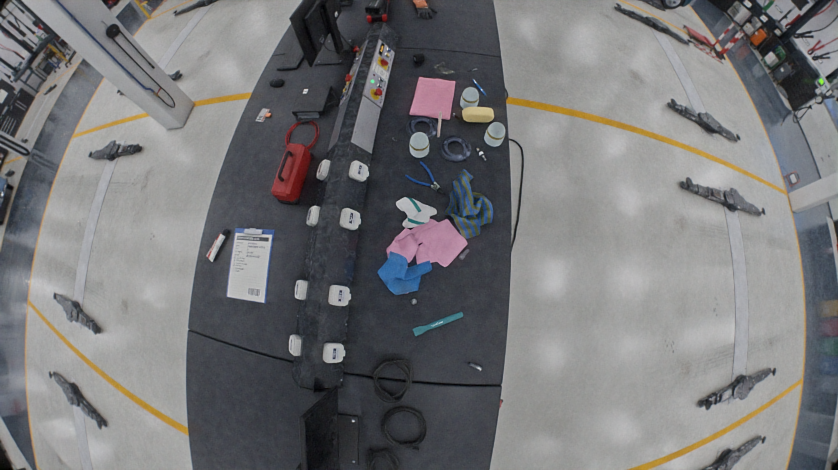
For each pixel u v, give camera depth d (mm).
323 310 939
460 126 1249
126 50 1347
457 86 1318
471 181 1174
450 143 1223
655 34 3139
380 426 907
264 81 1355
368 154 1188
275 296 1039
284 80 1349
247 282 1048
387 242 1103
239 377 938
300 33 1010
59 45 4260
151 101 1914
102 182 2320
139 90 1705
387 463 861
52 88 3508
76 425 1321
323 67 1367
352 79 1217
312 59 1193
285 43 1449
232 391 918
